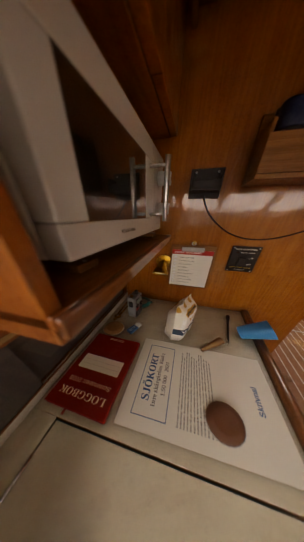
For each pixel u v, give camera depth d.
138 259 0.240
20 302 0.098
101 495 0.224
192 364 0.418
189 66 0.326
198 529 0.200
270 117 0.331
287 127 0.292
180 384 0.368
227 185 0.422
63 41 0.105
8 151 0.103
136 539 0.194
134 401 0.333
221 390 0.356
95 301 0.135
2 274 0.085
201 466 0.251
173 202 0.482
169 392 0.351
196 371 0.399
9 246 0.074
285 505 0.217
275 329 0.657
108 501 0.220
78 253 0.155
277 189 0.400
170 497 0.223
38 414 0.314
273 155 0.296
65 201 0.129
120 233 0.237
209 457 0.260
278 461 0.253
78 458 0.258
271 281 0.543
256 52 0.295
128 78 0.223
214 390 0.356
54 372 0.368
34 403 0.326
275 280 0.537
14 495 0.224
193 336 0.518
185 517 0.208
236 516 0.209
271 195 0.410
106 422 0.303
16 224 0.075
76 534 0.197
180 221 0.509
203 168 0.415
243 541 0.193
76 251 0.151
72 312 0.110
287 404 0.323
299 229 0.436
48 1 0.092
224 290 0.614
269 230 0.456
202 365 0.416
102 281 0.160
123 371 0.388
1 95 0.086
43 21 0.091
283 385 0.356
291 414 0.308
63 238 0.134
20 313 0.107
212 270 0.579
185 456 0.261
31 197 0.118
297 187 0.388
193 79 0.334
